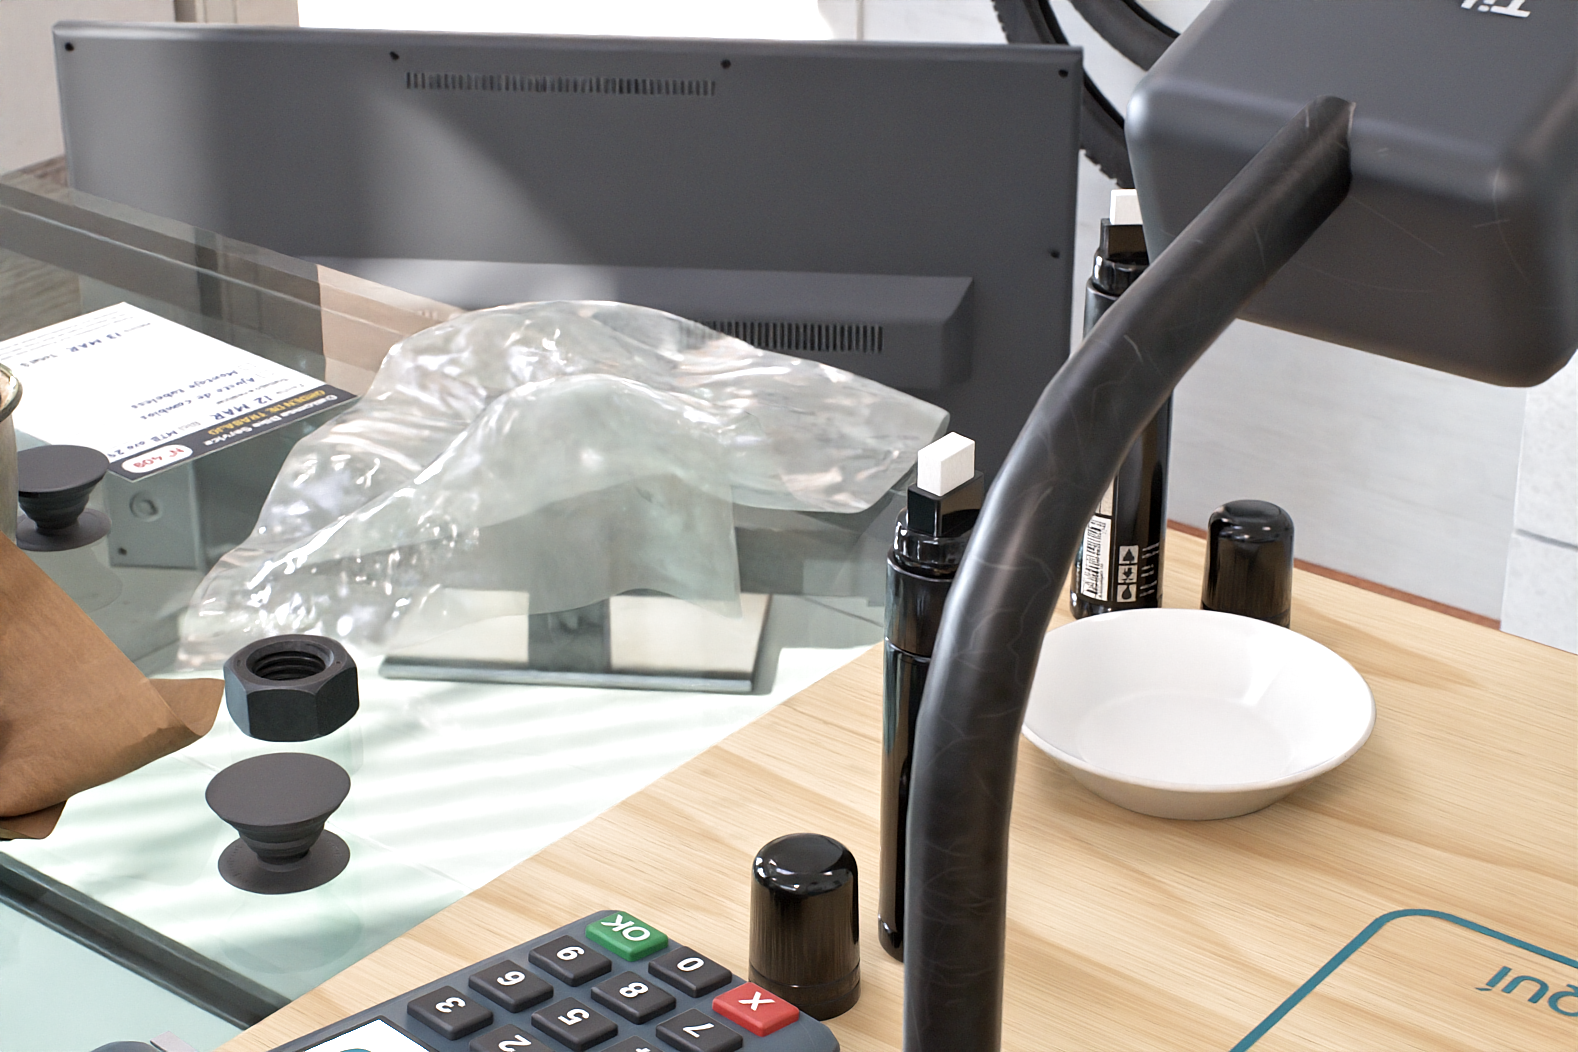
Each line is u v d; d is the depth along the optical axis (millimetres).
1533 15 438
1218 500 2990
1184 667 898
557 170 2716
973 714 390
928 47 2643
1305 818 843
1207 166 445
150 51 2704
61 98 2733
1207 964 776
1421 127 425
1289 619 941
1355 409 2852
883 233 2713
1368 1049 741
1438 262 429
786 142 2685
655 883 812
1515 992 764
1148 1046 743
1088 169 2953
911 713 743
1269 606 931
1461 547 2829
